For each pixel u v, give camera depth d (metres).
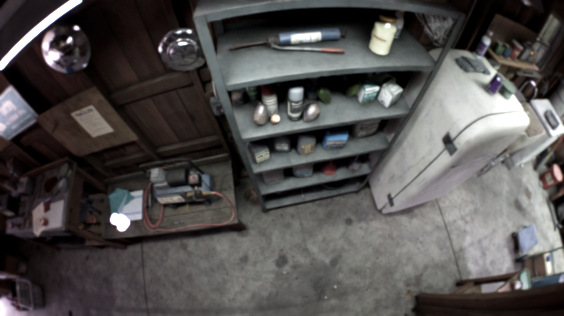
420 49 0.877
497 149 1.049
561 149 2.023
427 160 1.247
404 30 0.951
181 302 1.740
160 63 1.074
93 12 0.659
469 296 1.064
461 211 2.095
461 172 1.265
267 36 0.809
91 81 0.907
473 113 0.860
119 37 0.841
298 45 0.854
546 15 0.763
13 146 0.982
